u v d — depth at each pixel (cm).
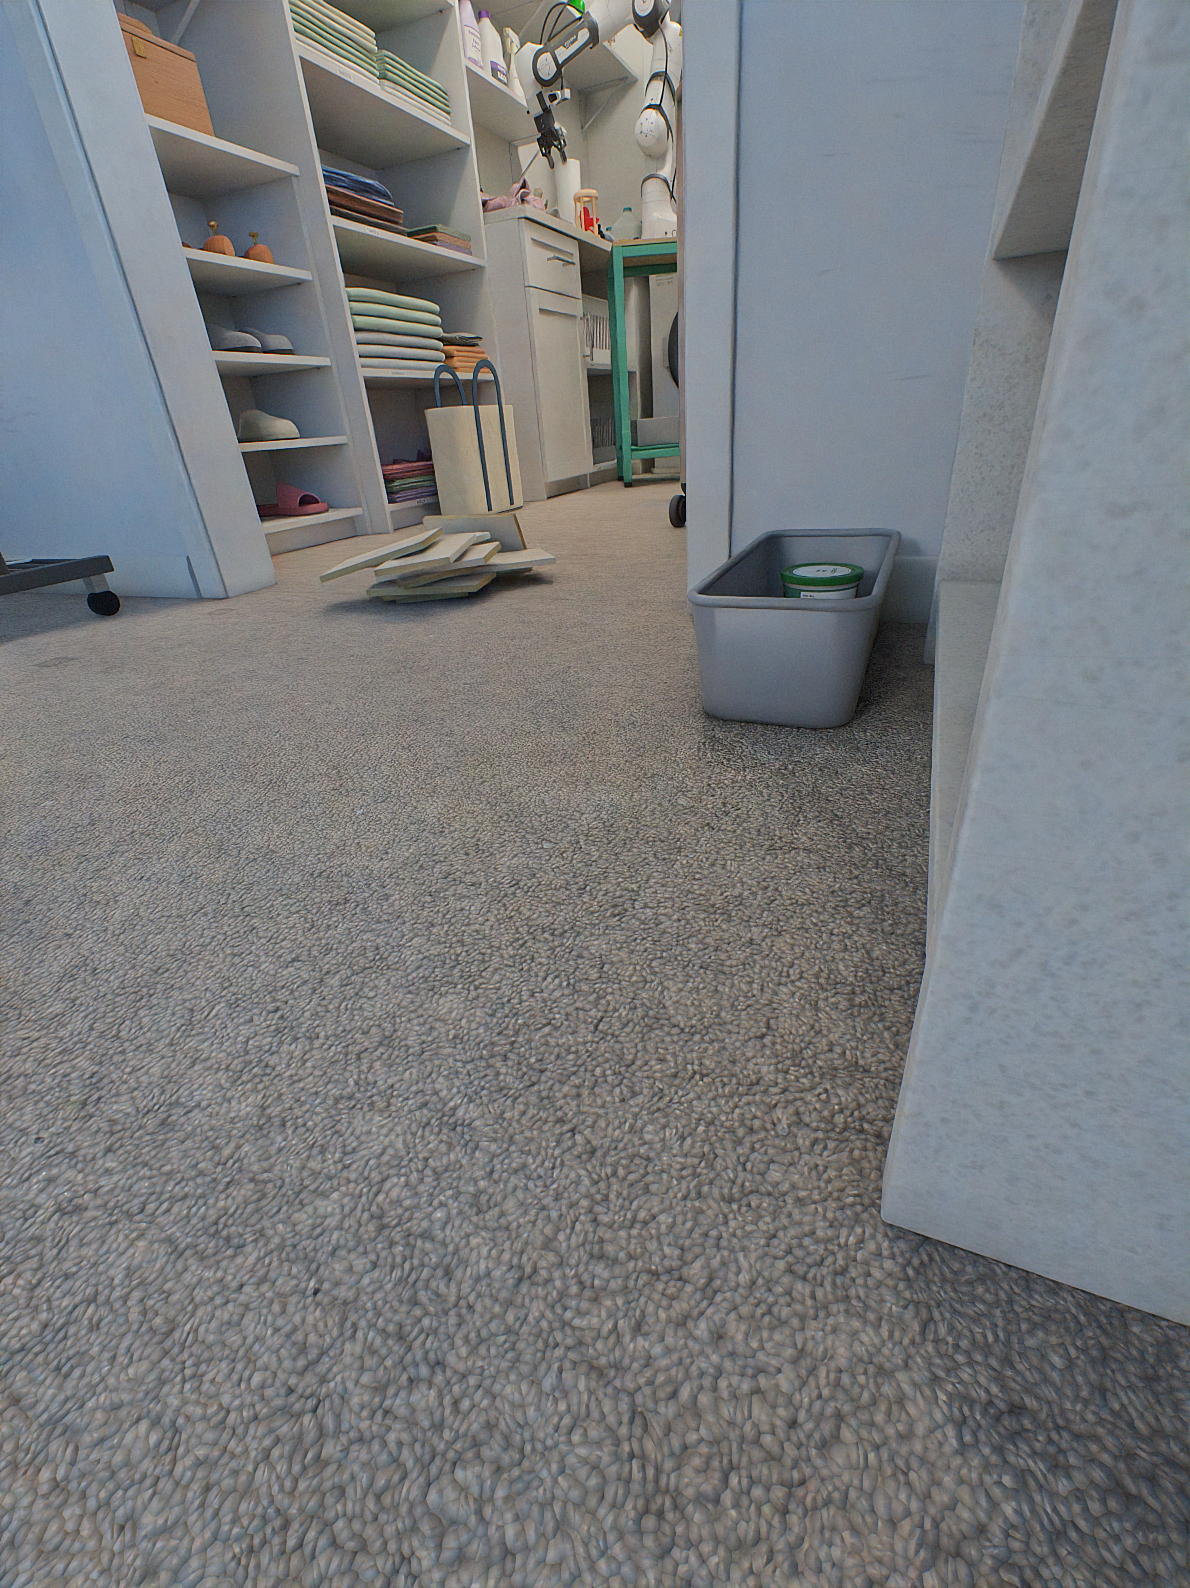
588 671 81.5
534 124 291.2
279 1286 24.2
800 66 70.7
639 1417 20.3
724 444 88.6
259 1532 18.8
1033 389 61.3
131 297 115.6
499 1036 33.5
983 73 65.9
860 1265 23.5
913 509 84.6
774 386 84.5
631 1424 20.2
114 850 52.2
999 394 62.4
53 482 143.9
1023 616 14.3
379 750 65.3
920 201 71.7
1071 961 17.3
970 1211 22.7
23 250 120.0
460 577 122.1
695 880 43.5
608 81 347.4
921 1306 22.3
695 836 48.1
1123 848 15.6
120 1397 21.7
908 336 77.2
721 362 84.5
